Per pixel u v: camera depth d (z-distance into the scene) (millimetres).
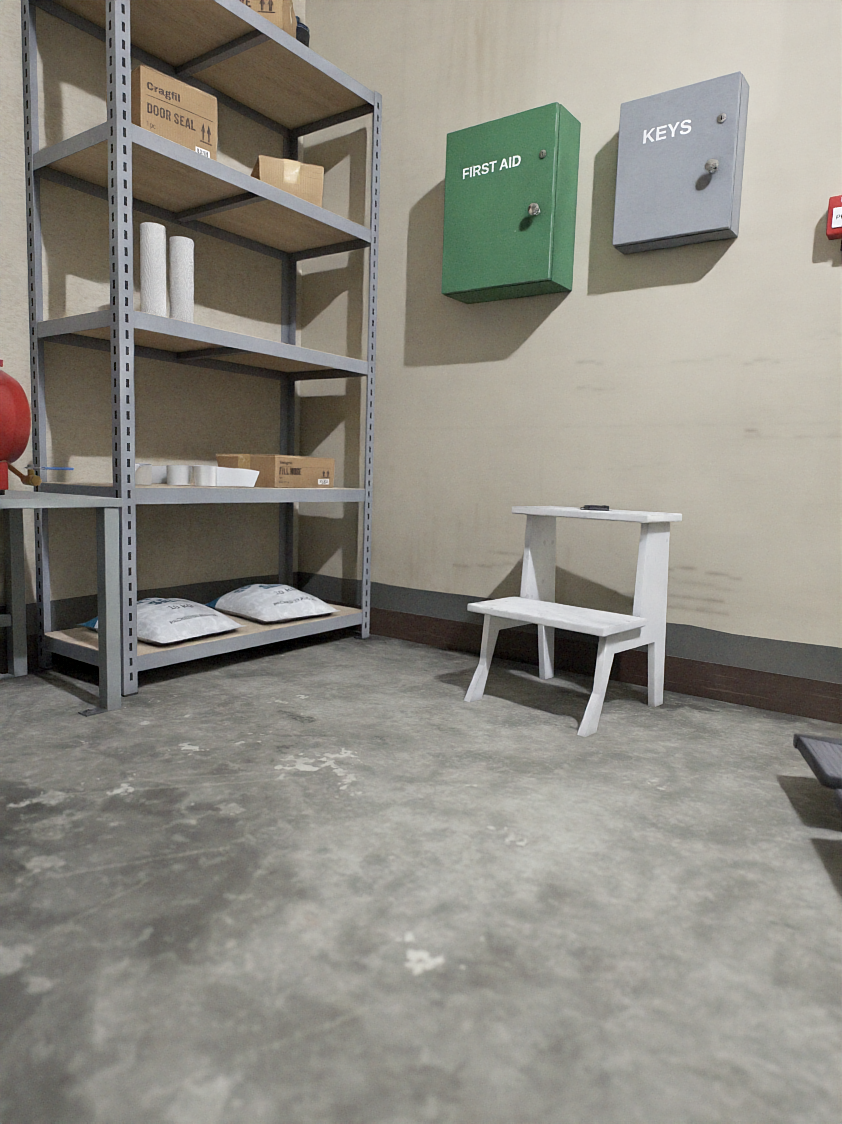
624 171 1962
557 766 1506
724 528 1967
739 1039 778
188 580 2498
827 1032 792
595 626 1677
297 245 2620
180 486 2045
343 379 2701
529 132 2047
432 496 2508
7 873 1048
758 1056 755
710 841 1209
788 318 1843
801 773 1511
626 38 2024
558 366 2209
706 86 1830
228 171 1977
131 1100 679
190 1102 679
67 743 1546
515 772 1468
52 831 1172
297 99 2450
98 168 1999
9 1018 774
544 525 2079
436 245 2427
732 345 1923
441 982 851
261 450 2703
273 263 2669
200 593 2542
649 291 2037
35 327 1986
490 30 2259
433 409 2480
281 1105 679
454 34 2332
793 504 1866
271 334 2692
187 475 2212
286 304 2731
